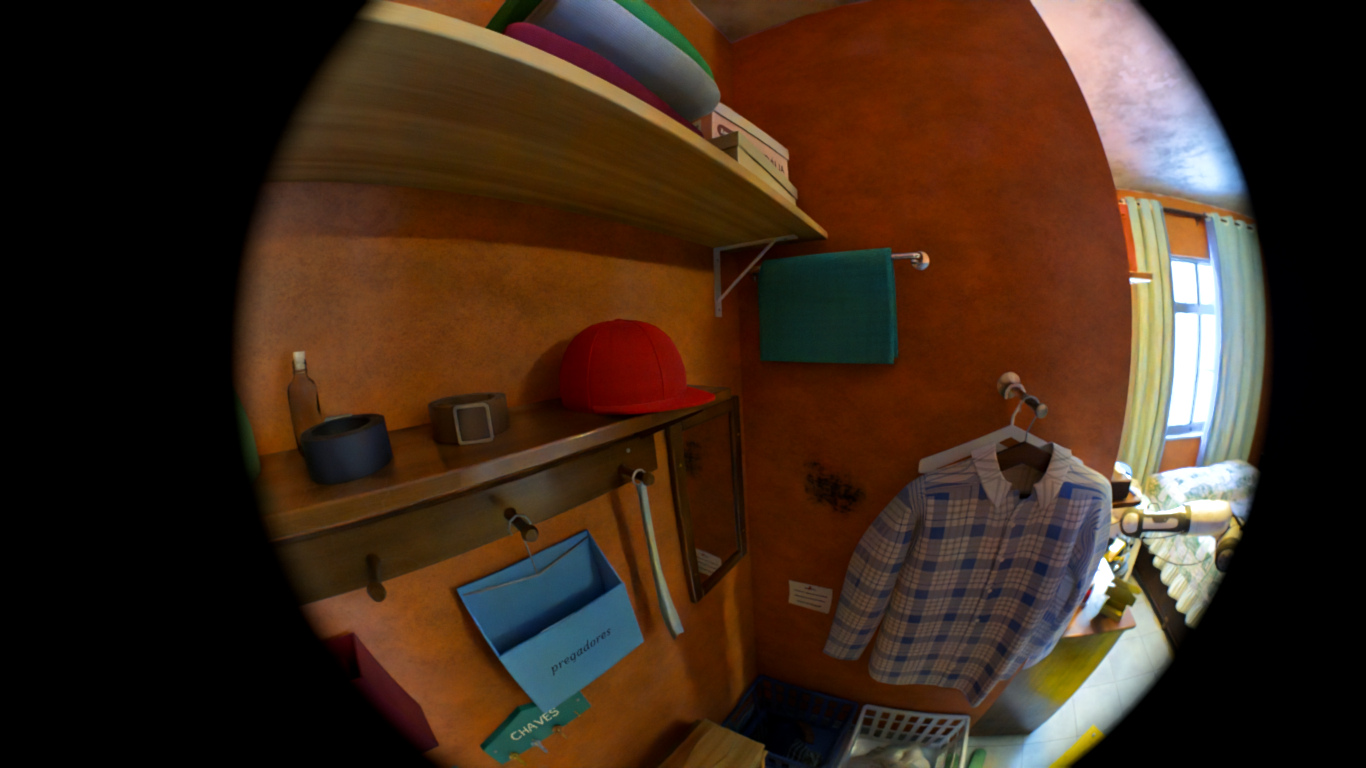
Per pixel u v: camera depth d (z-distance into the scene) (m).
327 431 0.112
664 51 0.236
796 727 0.837
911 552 0.542
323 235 0.127
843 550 0.813
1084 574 0.319
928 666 0.506
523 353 0.397
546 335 0.431
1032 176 0.504
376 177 0.166
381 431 0.146
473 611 0.250
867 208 0.715
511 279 0.375
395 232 0.216
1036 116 0.460
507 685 0.247
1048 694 0.424
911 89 0.607
